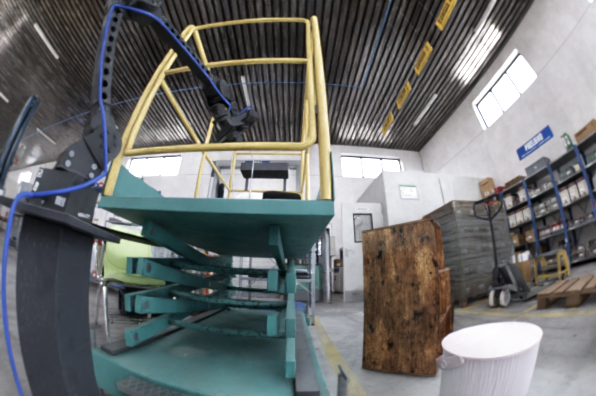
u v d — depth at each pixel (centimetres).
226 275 159.5
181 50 46.9
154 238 62.3
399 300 95.0
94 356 34.1
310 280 227.6
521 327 32.0
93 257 250.5
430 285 86.4
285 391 41.7
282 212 52.2
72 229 19.3
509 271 151.8
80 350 15.8
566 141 171.2
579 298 49.7
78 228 17.5
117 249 123.0
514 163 351.6
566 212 198.6
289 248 115.1
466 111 515.4
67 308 15.7
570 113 162.5
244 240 92.1
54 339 11.3
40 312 11.4
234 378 46.5
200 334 83.7
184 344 66.5
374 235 115.7
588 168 126.1
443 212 255.5
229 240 94.1
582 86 110.7
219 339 81.1
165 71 72.3
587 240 137.3
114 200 51.5
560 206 190.6
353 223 432.3
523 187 289.5
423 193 432.1
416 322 85.0
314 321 211.6
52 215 14.1
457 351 35.6
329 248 438.2
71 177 19.5
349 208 443.1
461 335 45.2
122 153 58.6
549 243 238.6
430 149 747.8
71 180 19.4
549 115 221.7
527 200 276.7
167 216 56.7
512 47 267.6
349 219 435.1
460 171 575.5
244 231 72.6
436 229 114.9
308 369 53.3
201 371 47.1
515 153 345.2
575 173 153.3
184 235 88.0
